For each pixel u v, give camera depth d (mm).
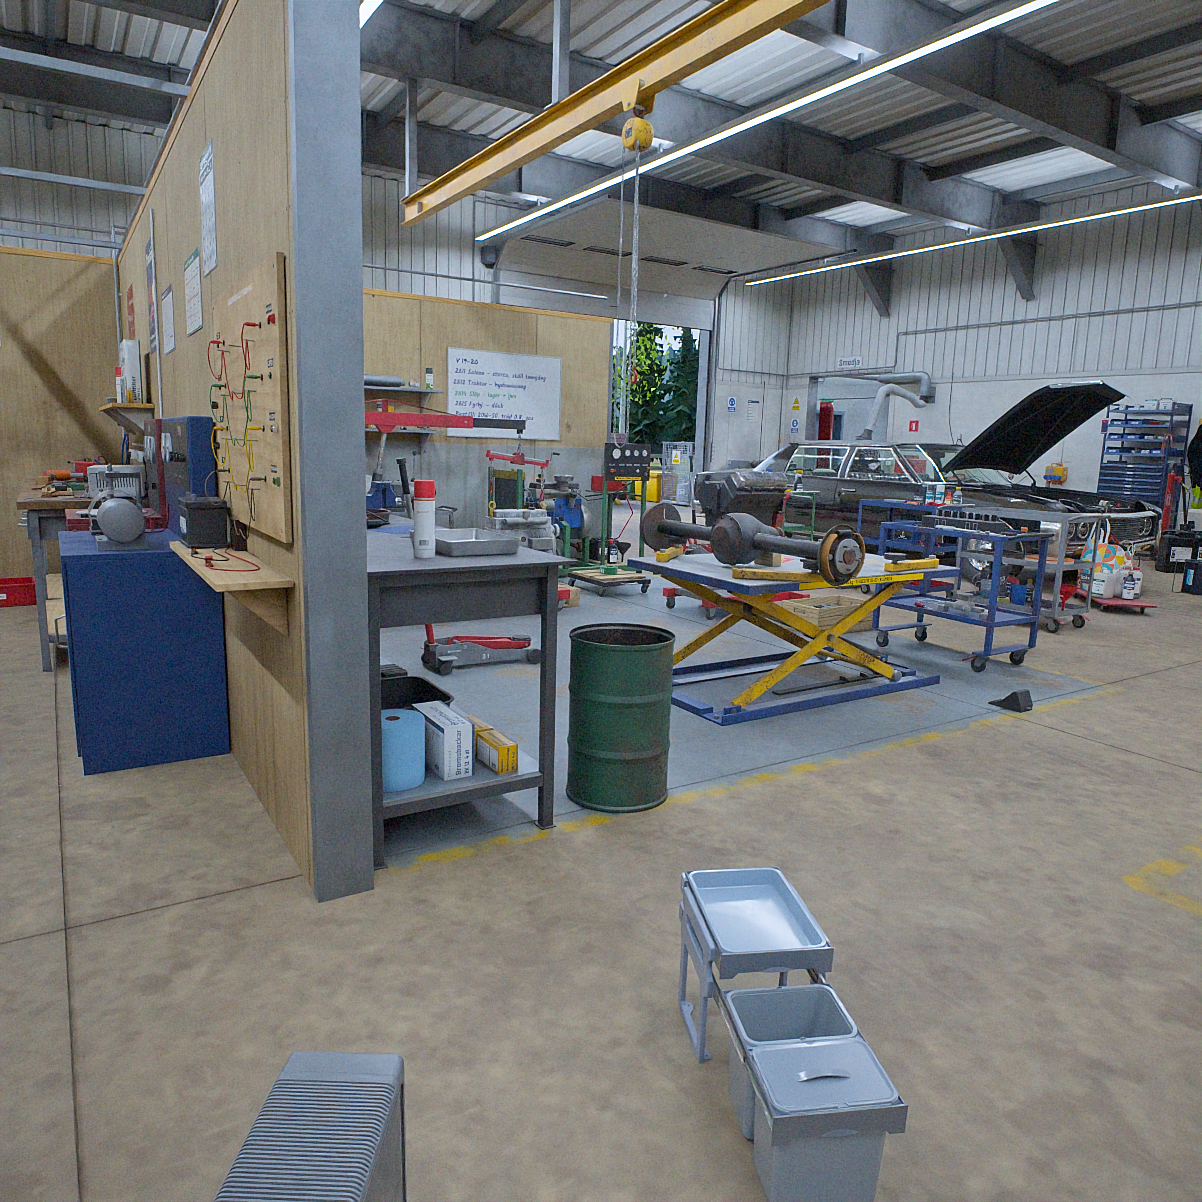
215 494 3244
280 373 2206
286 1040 1809
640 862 2646
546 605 2724
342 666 2278
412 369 7802
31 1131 1540
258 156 2347
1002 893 2516
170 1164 1484
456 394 8056
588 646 2929
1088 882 2594
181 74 8860
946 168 11096
